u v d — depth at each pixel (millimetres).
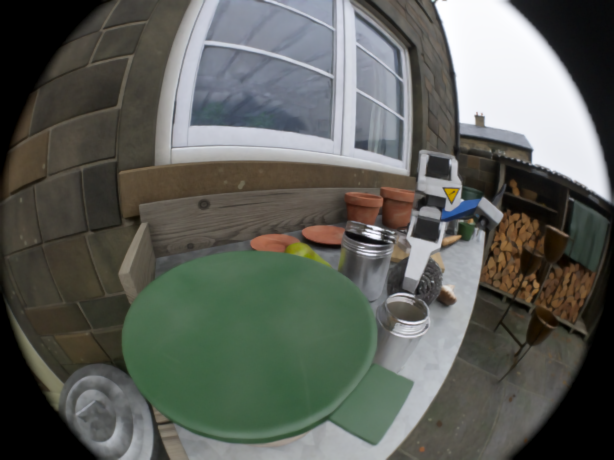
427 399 116
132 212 315
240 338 79
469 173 1929
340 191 677
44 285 142
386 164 1070
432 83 1105
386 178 873
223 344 74
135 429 136
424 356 174
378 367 65
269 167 503
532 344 378
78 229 233
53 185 151
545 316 427
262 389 55
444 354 169
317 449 84
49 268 165
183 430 77
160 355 58
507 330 789
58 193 169
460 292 292
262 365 67
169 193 363
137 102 253
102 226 282
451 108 1576
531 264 728
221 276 129
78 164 200
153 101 279
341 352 75
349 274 282
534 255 698
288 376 63
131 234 345
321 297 116
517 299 1091
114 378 239
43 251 146
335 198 671
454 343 181
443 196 193
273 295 115
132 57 184
